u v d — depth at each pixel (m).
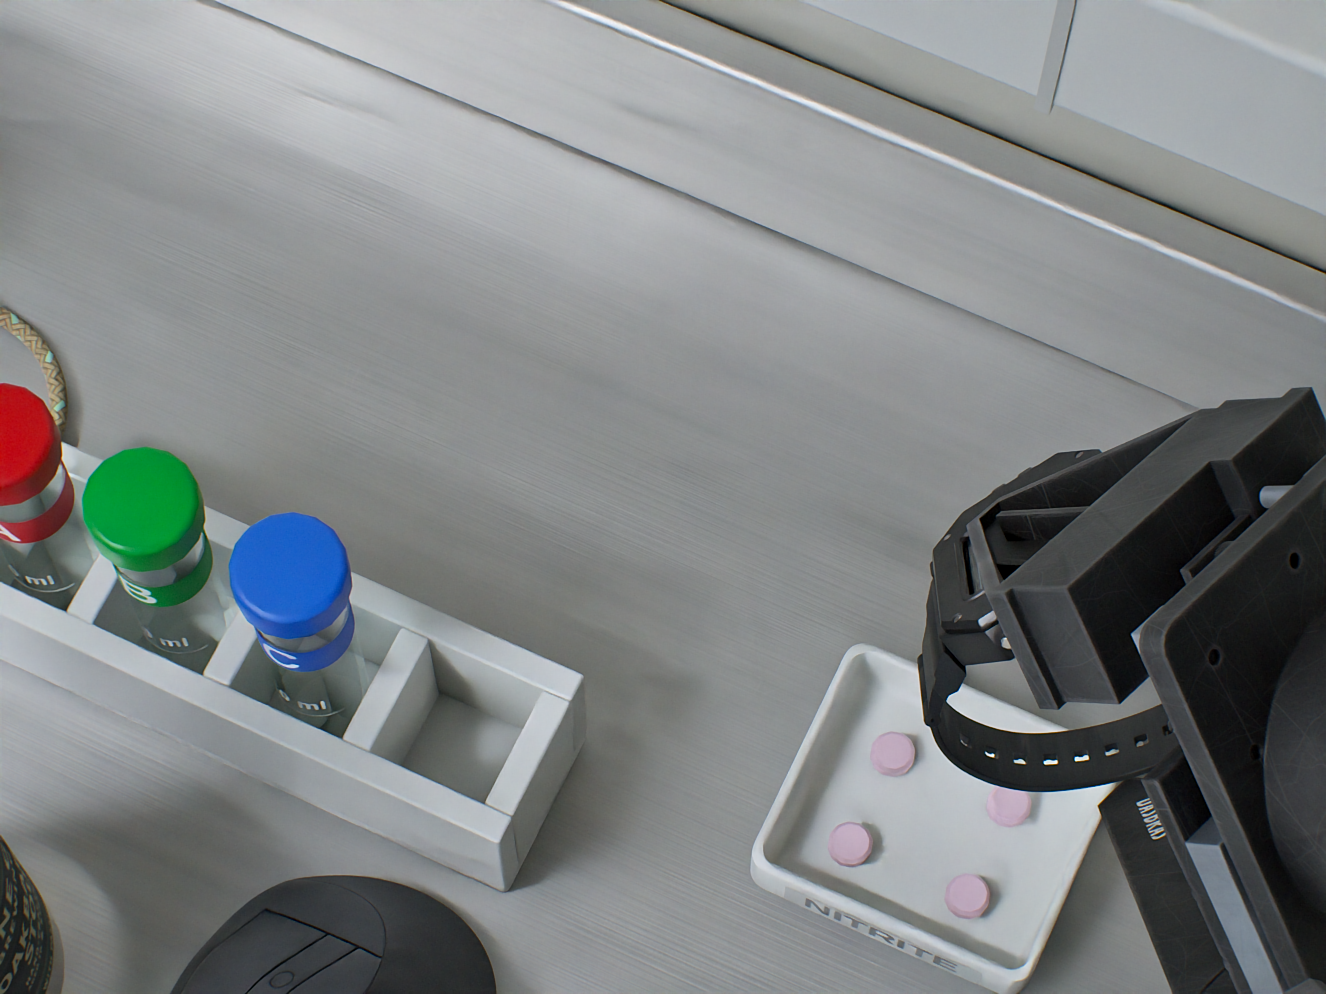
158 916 0.824
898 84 0.831
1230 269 0.812
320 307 0.894
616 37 0.842
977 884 0.820
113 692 0.824
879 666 0.839
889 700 0.846
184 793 0.837
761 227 0.905
